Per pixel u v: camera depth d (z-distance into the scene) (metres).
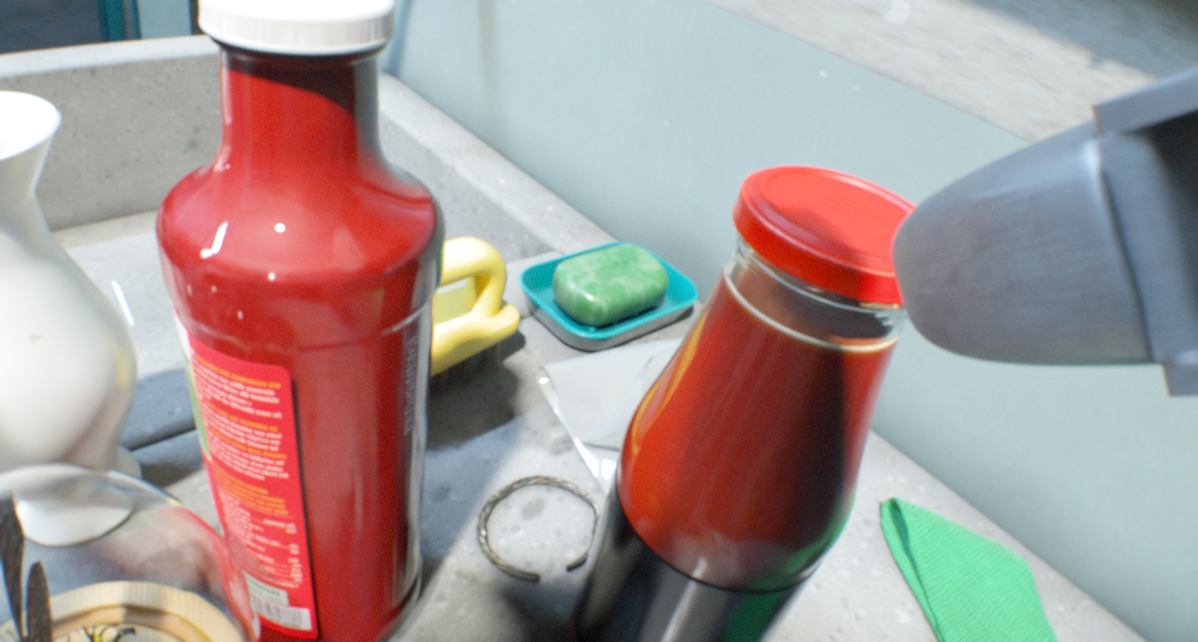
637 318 0.498
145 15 1.921
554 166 0.647
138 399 0.360
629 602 0.231
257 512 0.207
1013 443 0.393
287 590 0.230
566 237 0.586
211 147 0.864
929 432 0.433
